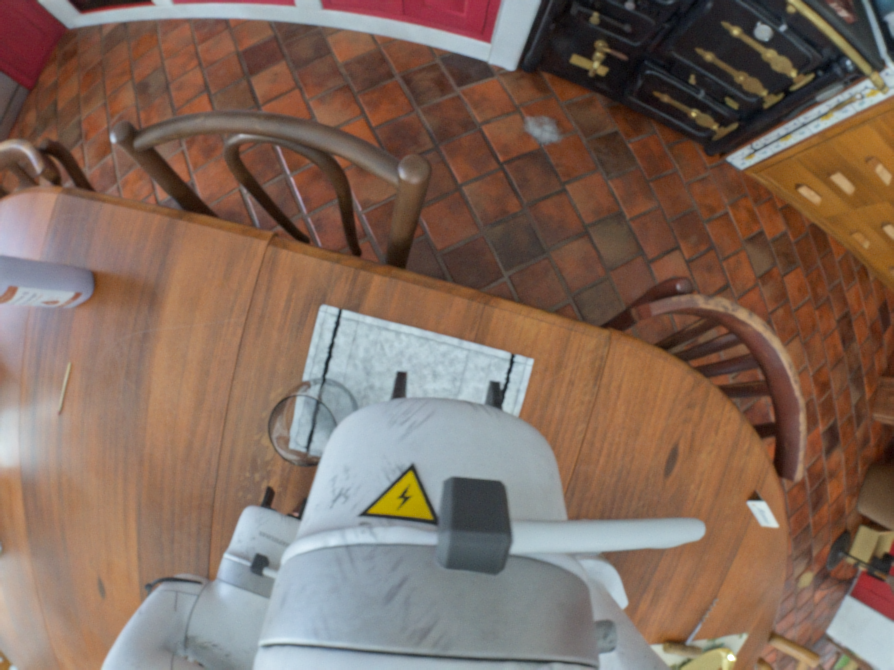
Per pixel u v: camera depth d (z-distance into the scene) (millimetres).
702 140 1232
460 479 71
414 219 429
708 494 505
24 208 417
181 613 214
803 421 496
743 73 798
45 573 414
